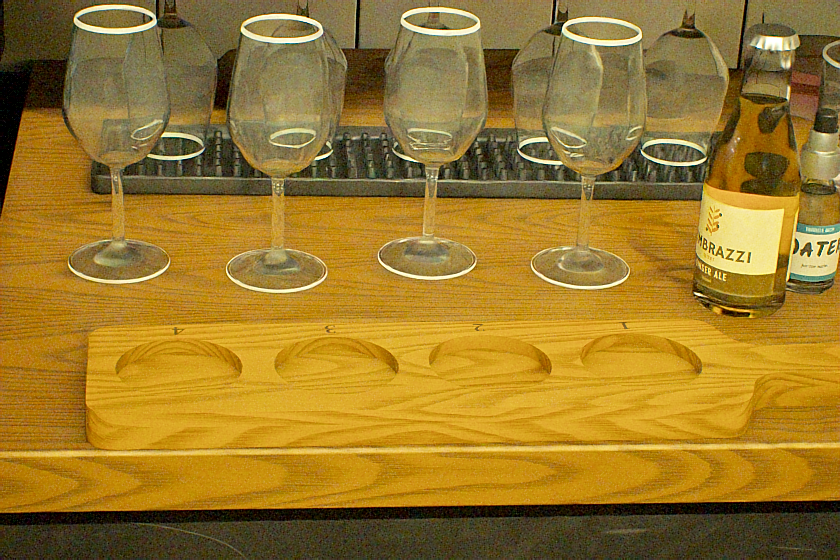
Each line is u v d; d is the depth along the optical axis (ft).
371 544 3.394
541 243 4.039
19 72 4.944
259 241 3.976
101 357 3.344
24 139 4.420
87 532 3.322
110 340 3.402
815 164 3.781
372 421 3.234
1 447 3.184
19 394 3.347
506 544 3.424
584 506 3.409
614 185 4.251
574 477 3.304
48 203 4.098
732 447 3.315
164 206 4.115
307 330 3.476
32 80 4.777
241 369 3.357
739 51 5.133
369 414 3.228
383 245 3.989
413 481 3.273
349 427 3.233
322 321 3.660
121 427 3.179
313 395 3.259
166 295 3.727
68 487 3.206
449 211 4.167
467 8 4.997
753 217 3.659
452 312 3.723
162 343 3.418
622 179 4.348
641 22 5.064
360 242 3.997
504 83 4.732
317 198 4.196
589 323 3.559
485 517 3.396
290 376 3.372
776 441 3.332
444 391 3.295
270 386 3.280
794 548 3.495
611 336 3.524
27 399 3.333
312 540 3.377
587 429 3.293
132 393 3.234
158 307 3.679
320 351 3.463
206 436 3.206
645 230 4.128
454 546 3.414
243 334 3.449
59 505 3.218
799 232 3.821
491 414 3.257
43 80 4.781
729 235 3.688
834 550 3.506
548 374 3.427
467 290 3.815
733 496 3.355
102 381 3.266
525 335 3.502
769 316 3.777
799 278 3.856
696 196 4.280
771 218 3.664
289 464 3.233
